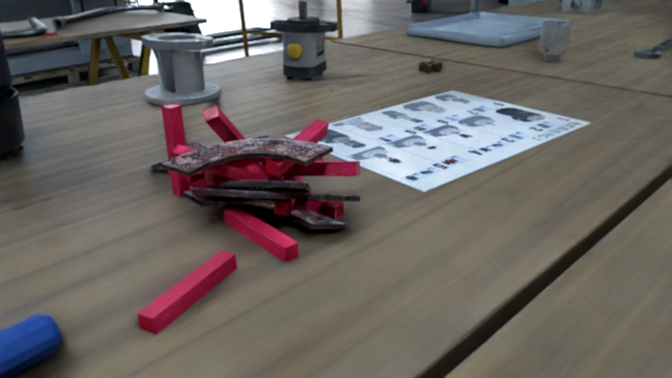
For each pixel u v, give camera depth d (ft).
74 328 1.148
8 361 0.981
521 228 1.510
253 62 3.424
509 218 1.562
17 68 13.864
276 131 2.253
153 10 9.158
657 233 1.479
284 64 2.999
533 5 5.761
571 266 1.343
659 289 1.251
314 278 1.304
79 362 1.057
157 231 1.514
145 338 1.118
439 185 1.764
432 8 27.692
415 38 4.112
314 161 1.597
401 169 1.881
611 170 1.862
